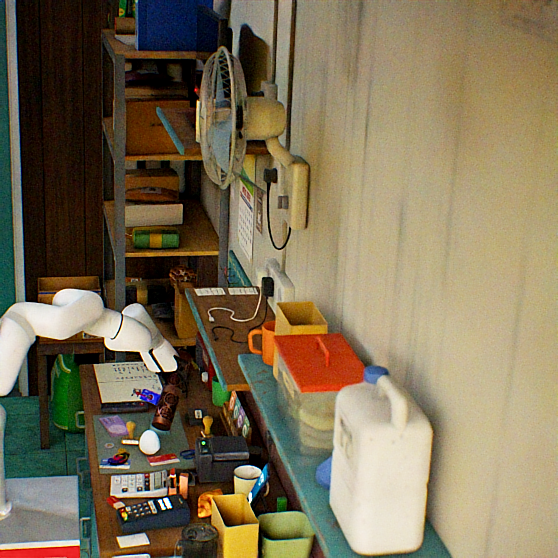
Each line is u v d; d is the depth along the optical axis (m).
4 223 5.194
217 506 2.741
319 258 2.668
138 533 2.870
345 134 2.413
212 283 4.344
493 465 1.663
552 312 1.457
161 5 3.704
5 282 5.287
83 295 2.939
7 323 2.840
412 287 2.006
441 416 1.877
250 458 3.235
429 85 1.890
